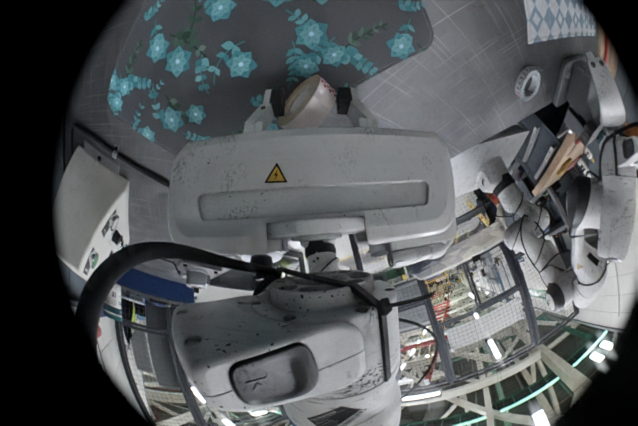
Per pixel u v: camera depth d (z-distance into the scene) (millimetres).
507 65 153
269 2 78
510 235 548
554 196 834
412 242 119
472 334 1420
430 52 145
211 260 61
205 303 66
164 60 72
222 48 96
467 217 1838
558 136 241
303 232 82
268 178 97
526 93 188
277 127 182
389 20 112
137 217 202
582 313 573
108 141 78
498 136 564
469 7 94
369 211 104
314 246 638
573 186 172
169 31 53
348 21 109
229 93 133
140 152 126
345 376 53
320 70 144
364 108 130
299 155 103
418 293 1968
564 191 996
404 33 124
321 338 53
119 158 103
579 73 94
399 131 121
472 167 686
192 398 456
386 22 114
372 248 2077
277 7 85
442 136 257
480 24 110
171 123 125
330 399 52
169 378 458
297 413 55
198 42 80
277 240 122
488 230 1549
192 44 78
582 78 93
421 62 155
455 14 105
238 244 76
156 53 61
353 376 54
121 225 153
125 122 84
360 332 64
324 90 126
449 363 1373
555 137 529
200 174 89
